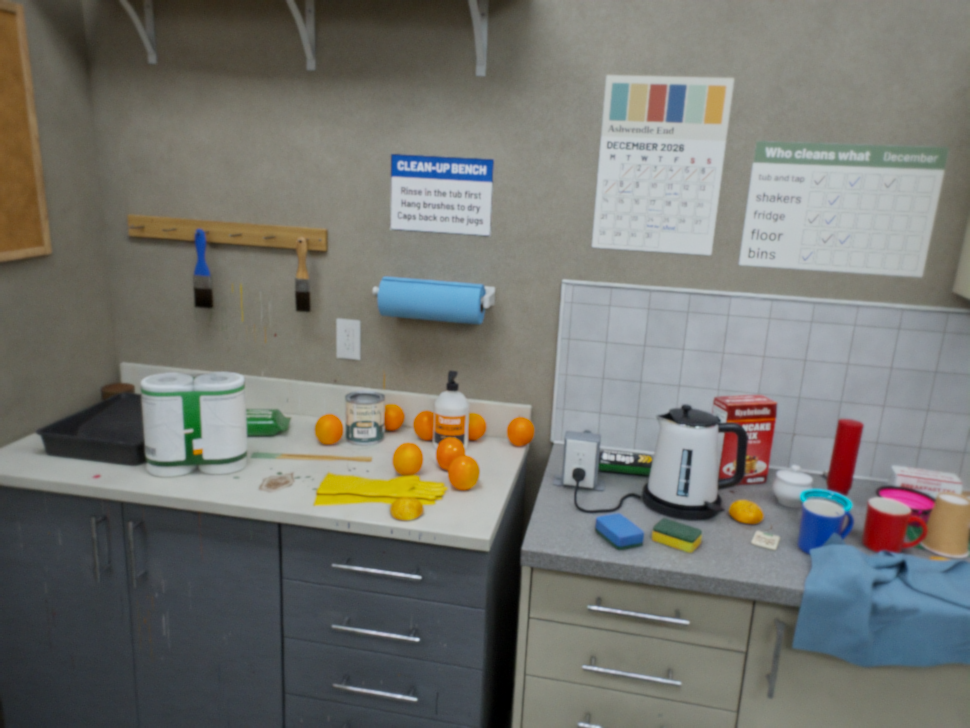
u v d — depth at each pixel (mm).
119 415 2119
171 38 2106
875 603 1472
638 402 2097
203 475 1865
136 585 1825
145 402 1802
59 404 2180
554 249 2046
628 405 2104
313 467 1937
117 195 2255
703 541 1659
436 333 2170
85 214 2210
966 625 1449
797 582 1519
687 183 1937
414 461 1877
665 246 1986
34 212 2009
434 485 1846
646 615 1574
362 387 2257
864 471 2025
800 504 1834
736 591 1524
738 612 1578
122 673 1953
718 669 1618
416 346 2192
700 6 1836
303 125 2095
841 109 1833
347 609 1775
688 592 1588
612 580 1615
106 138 2217
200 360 2340
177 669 1916
